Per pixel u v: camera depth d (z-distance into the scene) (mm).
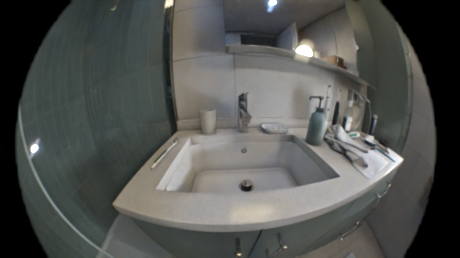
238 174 519
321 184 206
